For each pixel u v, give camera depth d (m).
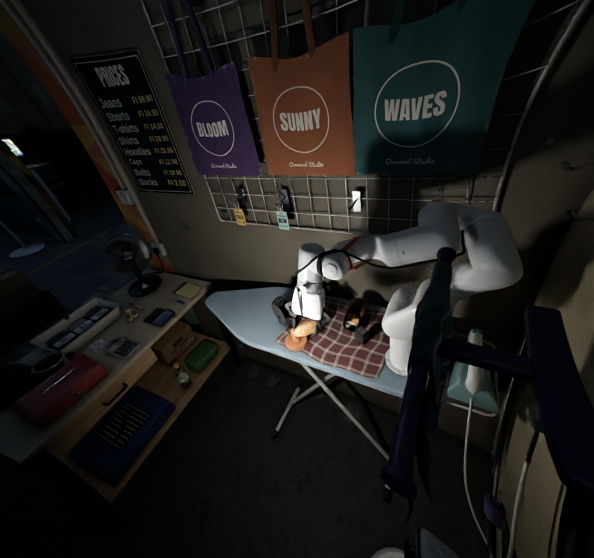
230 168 1.269
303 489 1.640
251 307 1.508
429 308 0.475
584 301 0.733
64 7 1.330
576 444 0.350
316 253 0.859
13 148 6.303
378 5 0.841
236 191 1.433
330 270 0.831
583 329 0.718
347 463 1.693
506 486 1.366
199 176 1.493
